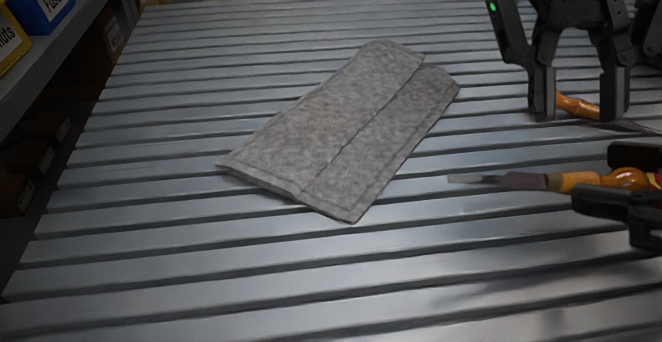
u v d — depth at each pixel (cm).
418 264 35.0
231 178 42.2
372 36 65.8
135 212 38.7
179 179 41.9
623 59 30.1
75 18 70.6
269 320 31.2
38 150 92.3
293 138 44.9
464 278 34.9
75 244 36.0
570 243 36.8
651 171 32.8
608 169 43.9
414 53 57.9
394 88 52.4
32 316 31.0
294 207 39.6
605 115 31.9
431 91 53.4
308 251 35.8
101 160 44.0
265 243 37.7
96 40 103.6
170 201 40.9
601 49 32.0
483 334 30.7
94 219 38.0
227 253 35.6
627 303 32.5
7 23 57.9
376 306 32.2
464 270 34.6
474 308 32.2
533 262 35.3
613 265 35.2
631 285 33.8
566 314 31.9
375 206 39.7
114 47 108.8
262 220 38.2
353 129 46.1
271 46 62.6
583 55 62.8
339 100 50.2
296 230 37.4
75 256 35.2
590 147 46.5
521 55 30.3
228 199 40.1
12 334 30.8
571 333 30.8
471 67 58.9
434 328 31.0
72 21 69.5
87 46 104.4
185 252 36.9
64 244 35.9
